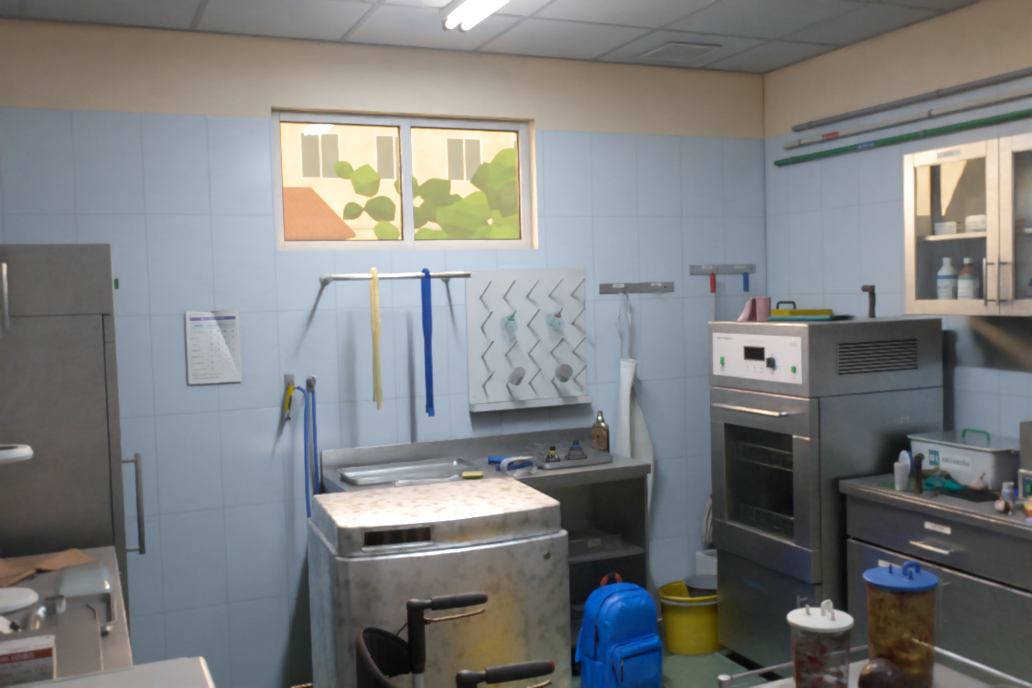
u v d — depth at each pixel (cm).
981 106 392.7
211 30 401.5
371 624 297.3
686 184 498.1
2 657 179.4
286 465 422.4
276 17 385.5
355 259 431.5
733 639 434.3
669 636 453.9
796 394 385.5
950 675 201.5
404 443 441.7
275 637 422.9
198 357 405.8
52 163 382.7
